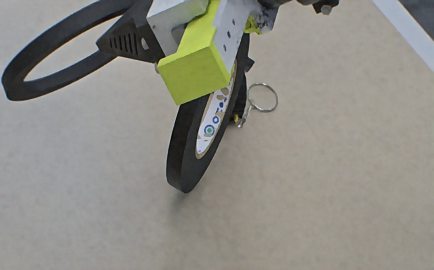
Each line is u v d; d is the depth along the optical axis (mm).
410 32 1131
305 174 963
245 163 957
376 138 1012
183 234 892
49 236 863
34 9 1033
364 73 1069
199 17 582
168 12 583
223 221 909
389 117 1034
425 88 1073
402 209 959
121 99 978
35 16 1027
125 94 983
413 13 2579
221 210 917
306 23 1101
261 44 1066
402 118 1037
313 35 1091
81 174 911
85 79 986
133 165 930
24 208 876
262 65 1046
